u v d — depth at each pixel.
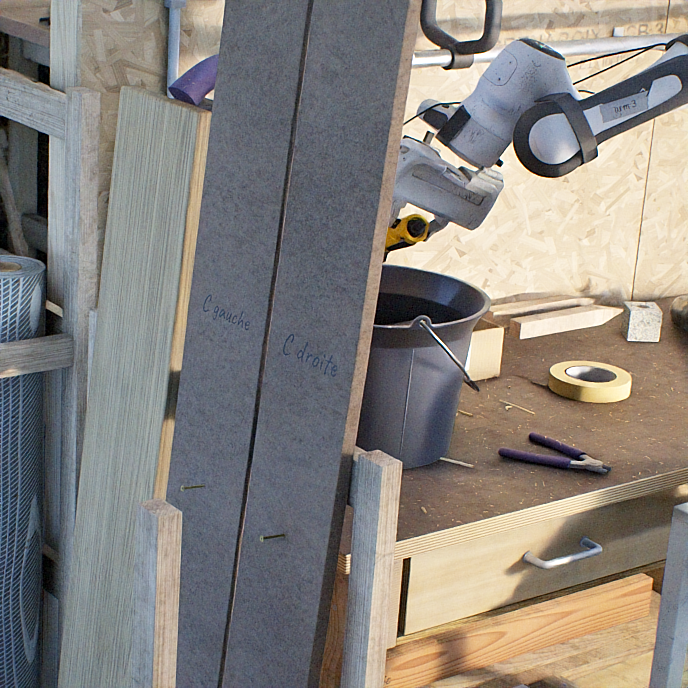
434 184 2.596
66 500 2.794
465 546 2.542
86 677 2.671
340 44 2.112
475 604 2.592
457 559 2.541
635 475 2.693
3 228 6.233
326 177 2.151
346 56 2.105
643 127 3.376
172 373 2.444
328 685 2.509
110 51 2.688
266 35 2.222
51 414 2.913
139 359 2.492
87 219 2.630
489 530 2.526
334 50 2.122
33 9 5.930
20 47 5.891
